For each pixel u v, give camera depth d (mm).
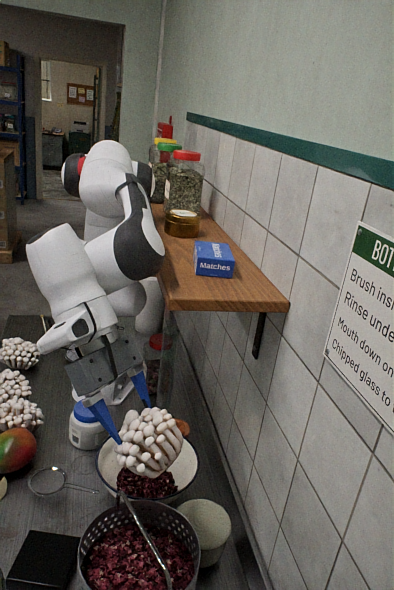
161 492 1031
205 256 842
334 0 682
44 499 1018
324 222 681
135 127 2665
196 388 1349
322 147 687
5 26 6209
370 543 552
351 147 627
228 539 982
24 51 6371
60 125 10031
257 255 945
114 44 6566
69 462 1127
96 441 1167
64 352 1587
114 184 852
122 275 736
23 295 3944
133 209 776
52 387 1396
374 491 547
